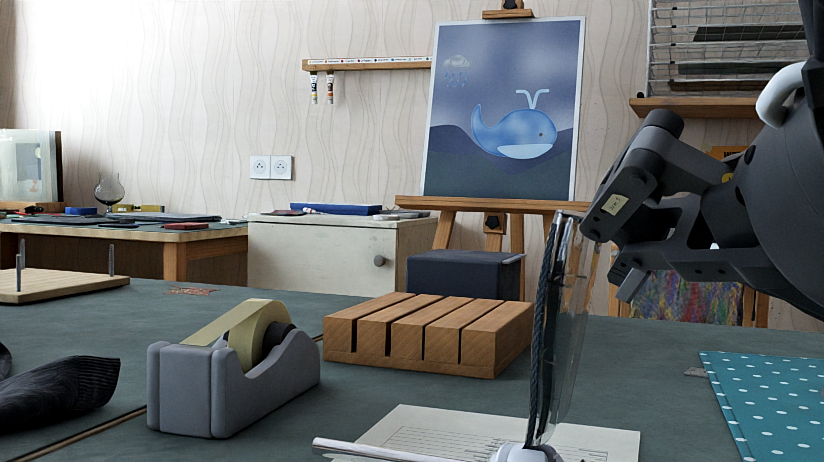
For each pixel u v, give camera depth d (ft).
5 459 1.434
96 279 3.498
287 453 1.514
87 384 1.697
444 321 2.243
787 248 0.663
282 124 9.025
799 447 1.596
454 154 6.676
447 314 2.397
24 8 10.201
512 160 6.503
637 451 1.566
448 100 6.771
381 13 8.550
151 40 9.563
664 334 2.813
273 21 8.993
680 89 7.109
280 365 1.793
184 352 1.580
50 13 10.061
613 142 7.808
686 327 2.962
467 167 6.620
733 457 1.549
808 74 0.569
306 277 7.558
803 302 0.848
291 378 1.853
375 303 2.532
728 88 6.929
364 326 2.232
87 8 9.860
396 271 7.282
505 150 6.536
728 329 2.940
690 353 2.505
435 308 2.464
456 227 8.398
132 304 3.157
